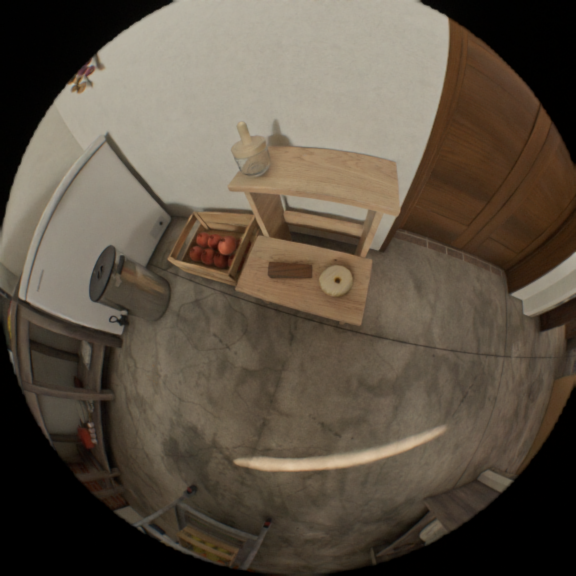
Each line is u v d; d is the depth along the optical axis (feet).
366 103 0.900
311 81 0.843
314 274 1.806
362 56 0.530
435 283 2.375
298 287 1.776
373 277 2.556
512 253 1.714
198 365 2.352
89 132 0.975
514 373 1.343
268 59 0.682
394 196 1.064
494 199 1.296
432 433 1.493
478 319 2.006
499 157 0.819
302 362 2.244
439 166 1.477
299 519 1.041
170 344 2.520
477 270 2.307
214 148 1.695
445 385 1.768
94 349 2.068
